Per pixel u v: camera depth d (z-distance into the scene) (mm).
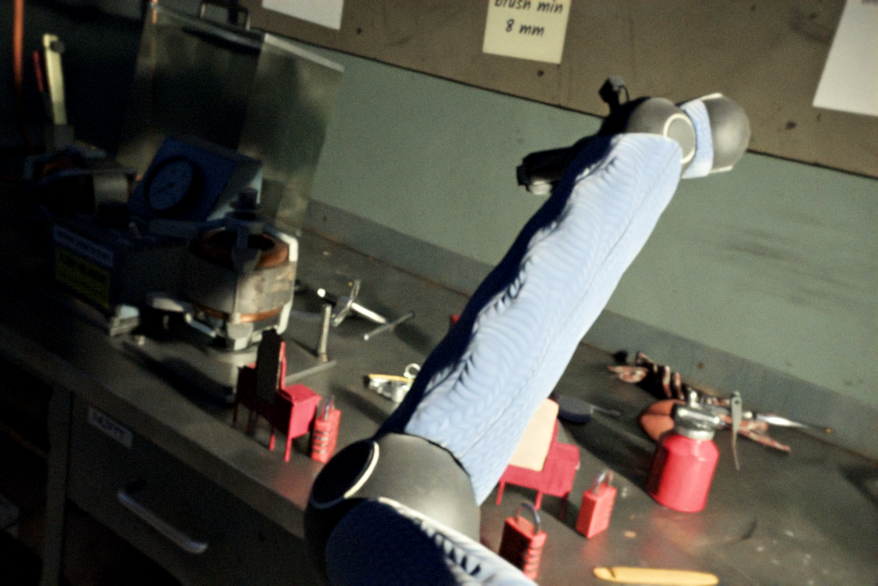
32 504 1540
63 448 1148
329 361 1151
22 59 2277
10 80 2326
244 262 981
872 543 984
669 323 1351
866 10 1116
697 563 880
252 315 1069
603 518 891
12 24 2271
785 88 1183
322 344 1151
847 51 1134
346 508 529
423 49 1519
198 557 999
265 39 1434
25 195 1342
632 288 1378
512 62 1419
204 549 946
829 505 1046
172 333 1152
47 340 1098
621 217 695
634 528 918
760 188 1238
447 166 1551
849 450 1202
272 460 919
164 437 962
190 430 949
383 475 535
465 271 1528
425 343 1293
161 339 1130
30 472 1570
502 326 621
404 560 449
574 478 992
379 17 1564
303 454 940
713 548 911
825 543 964
